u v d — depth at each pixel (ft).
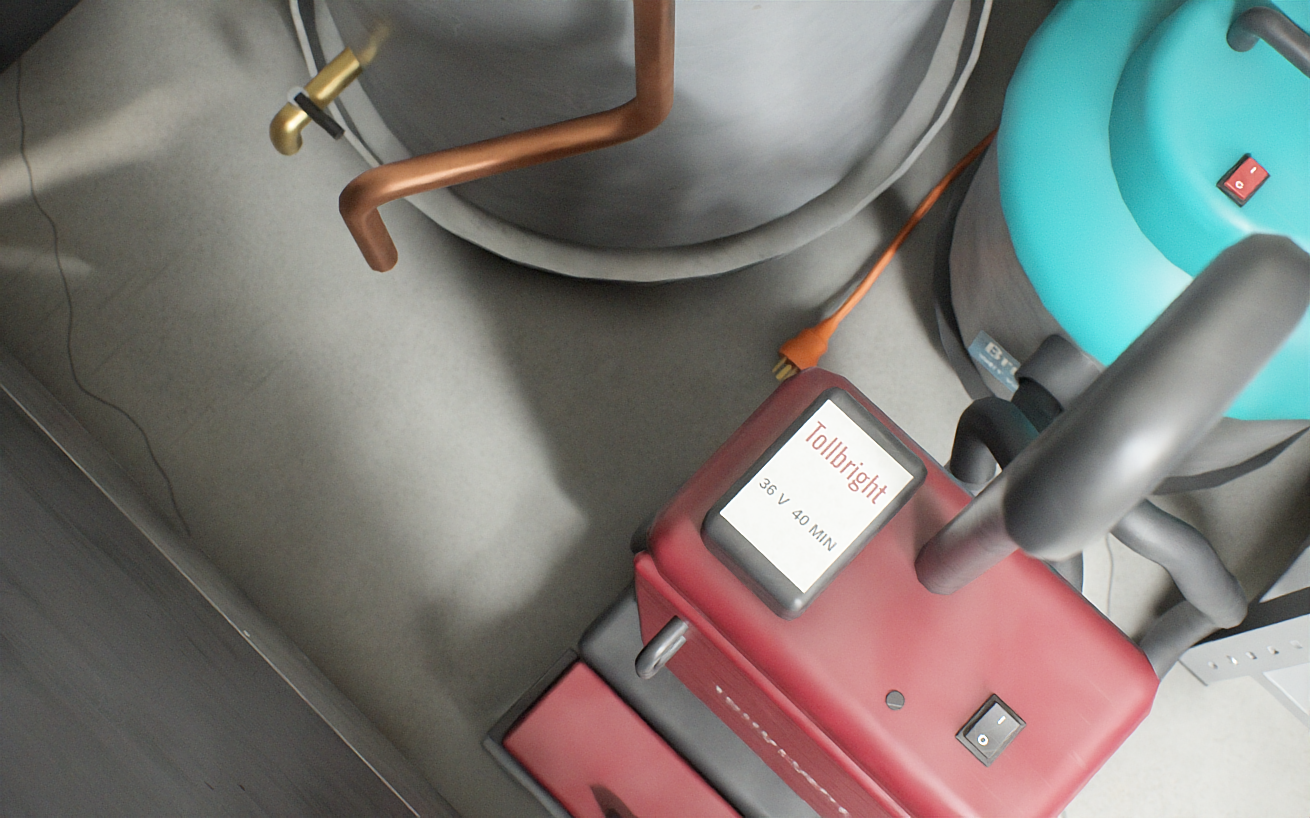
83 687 2.331
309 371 5.305
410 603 5.156
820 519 2.697
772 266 5.353
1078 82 4.070
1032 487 1.497
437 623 5.143
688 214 4.998
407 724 5.084
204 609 4.071
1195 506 5.183
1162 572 5.144
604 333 5.317
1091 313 4.008
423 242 5.384
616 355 5.302
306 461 5.248
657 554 2.918
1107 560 5.154
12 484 3.254
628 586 4.916
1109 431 1.442
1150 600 5.128
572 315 5.330
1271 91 3.771
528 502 5.213
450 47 4.105
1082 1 4.147
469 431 5.260
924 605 2.850
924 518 2.879
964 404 5.256
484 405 5.276
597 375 5.290
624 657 4.840
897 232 5.369
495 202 5.161
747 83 4.152
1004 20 5.507
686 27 3.781
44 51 5.532
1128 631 5.110
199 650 3.472
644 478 5.223
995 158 4.410
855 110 4.721
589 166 4.611
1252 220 3.724
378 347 5.318
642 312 5.329
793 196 5.143
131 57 5.523
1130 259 3.969
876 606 2.851
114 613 3.010
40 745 1.915
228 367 5.311
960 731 2.801
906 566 2.864
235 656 3.841
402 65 4.469
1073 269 4.007
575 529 5.195
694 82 4.077
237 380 5.303
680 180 4.716
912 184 5.401
